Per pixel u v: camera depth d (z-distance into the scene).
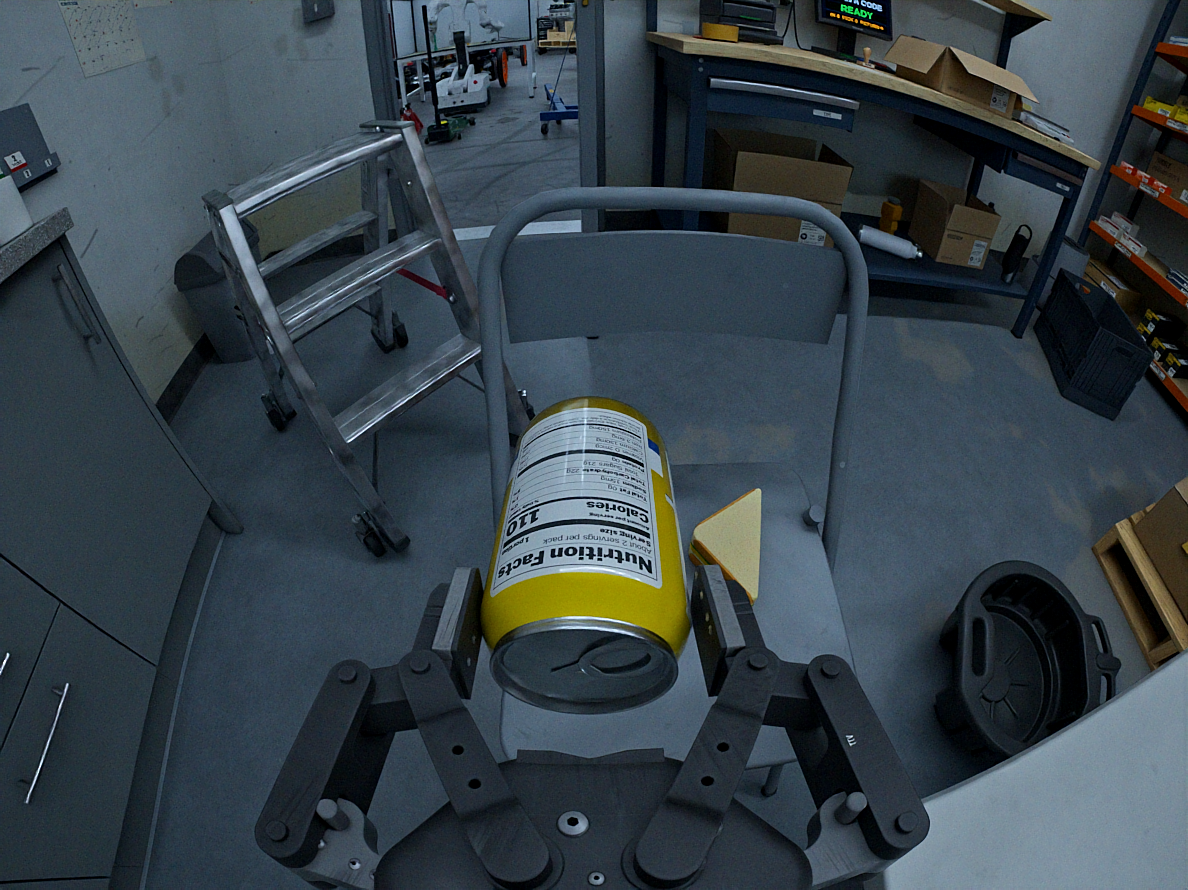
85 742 0.416
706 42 0.971
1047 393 1.418
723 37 1.077
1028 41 1.219
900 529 1.074
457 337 1.120
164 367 1.337
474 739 0.088
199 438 1.314
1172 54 0.883
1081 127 1.449
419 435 1.314
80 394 0.550
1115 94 1.255
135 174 1.025
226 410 1.403
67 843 0.308
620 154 1.871
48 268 0.445
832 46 1.467
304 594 0.978
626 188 0.444
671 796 0.076
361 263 0.907
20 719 0.316
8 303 0.374
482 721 0.815
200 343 1.550
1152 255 1.535
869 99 1.065
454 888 0.060
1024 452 1.220
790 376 1.458
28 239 0.375
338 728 0.090
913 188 1.908
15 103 0.511
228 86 1.387
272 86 1.449
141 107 0.955
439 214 0.939
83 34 0.625
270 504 1.147
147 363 1.240
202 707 0.745
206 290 1.327
